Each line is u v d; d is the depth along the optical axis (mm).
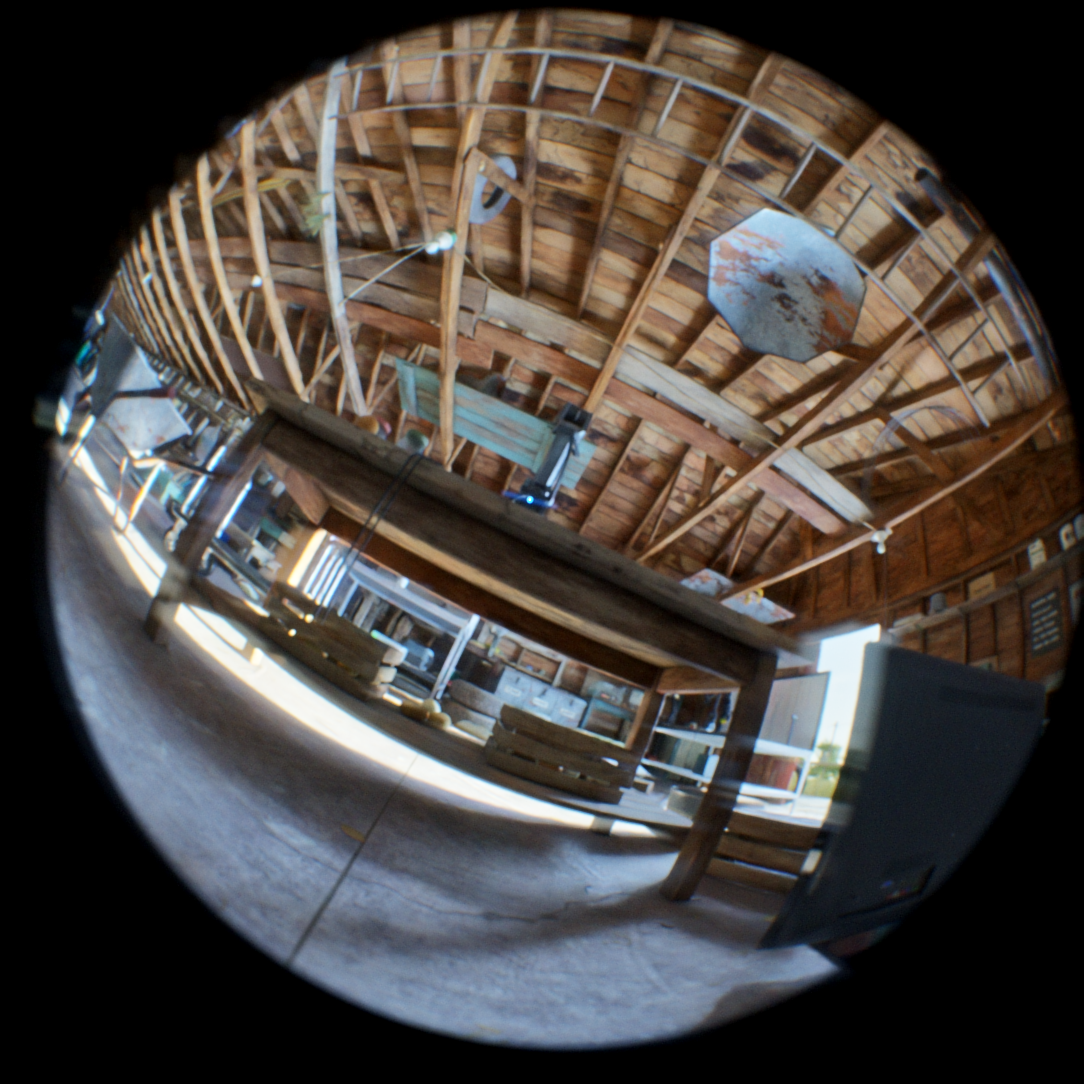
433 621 4250
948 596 2181
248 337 4623
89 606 259
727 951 302
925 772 320
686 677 1238
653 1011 137
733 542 4948
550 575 850
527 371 4473
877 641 501
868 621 3154
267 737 609
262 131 989
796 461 2188
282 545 4596
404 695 2940
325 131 922
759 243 1351
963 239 599
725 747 820
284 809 385
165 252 1728
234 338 4644
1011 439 995
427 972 168
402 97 1133
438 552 1233
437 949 228
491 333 2454
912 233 898
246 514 4325
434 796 916
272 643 744
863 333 2003
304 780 544
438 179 2212
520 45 684
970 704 348
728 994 151
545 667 5272
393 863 428
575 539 816
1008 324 729
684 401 2378
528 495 976
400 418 4904
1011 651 1165
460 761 724
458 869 516
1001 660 1251
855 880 252
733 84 682
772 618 4538
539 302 3846
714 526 5037
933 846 214
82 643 172
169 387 519
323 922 174
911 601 2617
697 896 607
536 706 4321
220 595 759
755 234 1293
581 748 883
